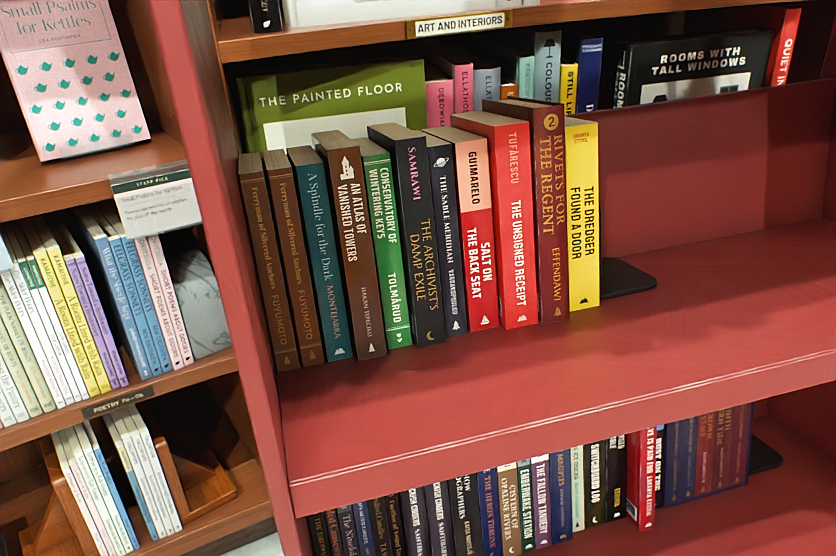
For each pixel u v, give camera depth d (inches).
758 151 33.78
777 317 25.30
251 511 41.85
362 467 19.03
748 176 34.10
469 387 22.69
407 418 21.23
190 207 31.68
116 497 37.31
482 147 24.55
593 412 20.55
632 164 32.14
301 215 24.98
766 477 37.63
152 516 39.07
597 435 20.87
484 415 20.93
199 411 50.24
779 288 27.82
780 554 32.31
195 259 35.77
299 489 18.67
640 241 33.62
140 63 34.84
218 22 31.66
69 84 31.46
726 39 37.35
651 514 34.44
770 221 35.35
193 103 12.76
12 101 37.10
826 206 35.70
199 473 42.53
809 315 25.18
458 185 24.78
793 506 35.27
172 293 33.95
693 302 27.38
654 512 34.59
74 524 37.13
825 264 29.78
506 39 39.23
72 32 31.21
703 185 33.56
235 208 17.96
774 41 38.03
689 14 45.26
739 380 21.70
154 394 35.13
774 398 42.36
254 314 17.58
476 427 20.34
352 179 23.22
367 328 25.14
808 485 36.67
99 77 32.06
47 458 37.24
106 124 32.52
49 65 30.93
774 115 33.36
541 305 26.79
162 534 40.01
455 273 25.86
